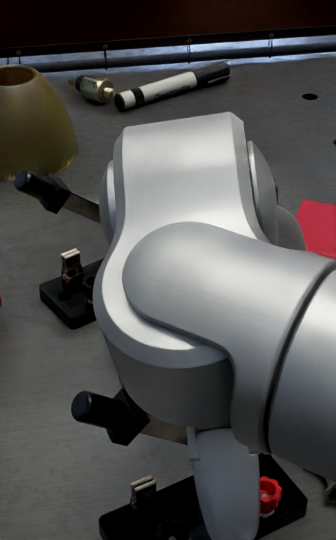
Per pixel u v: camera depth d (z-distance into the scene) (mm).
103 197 294
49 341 612
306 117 883
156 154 282
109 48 2366
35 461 525
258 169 288
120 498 503
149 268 255
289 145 837
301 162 811
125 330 254
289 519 485
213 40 2402
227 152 278
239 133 285
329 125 869
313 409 232
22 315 635
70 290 640
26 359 597
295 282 243
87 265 665
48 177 601
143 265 257
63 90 936
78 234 718
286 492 492
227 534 326
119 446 534
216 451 330
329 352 231
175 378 253
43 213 743
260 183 287
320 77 960
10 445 535
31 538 481
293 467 520
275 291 242
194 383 254
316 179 786
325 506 498
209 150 280
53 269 679
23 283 665
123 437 427
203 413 269
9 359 597
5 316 634
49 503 500
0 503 500
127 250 271
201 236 260
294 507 484
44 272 676
